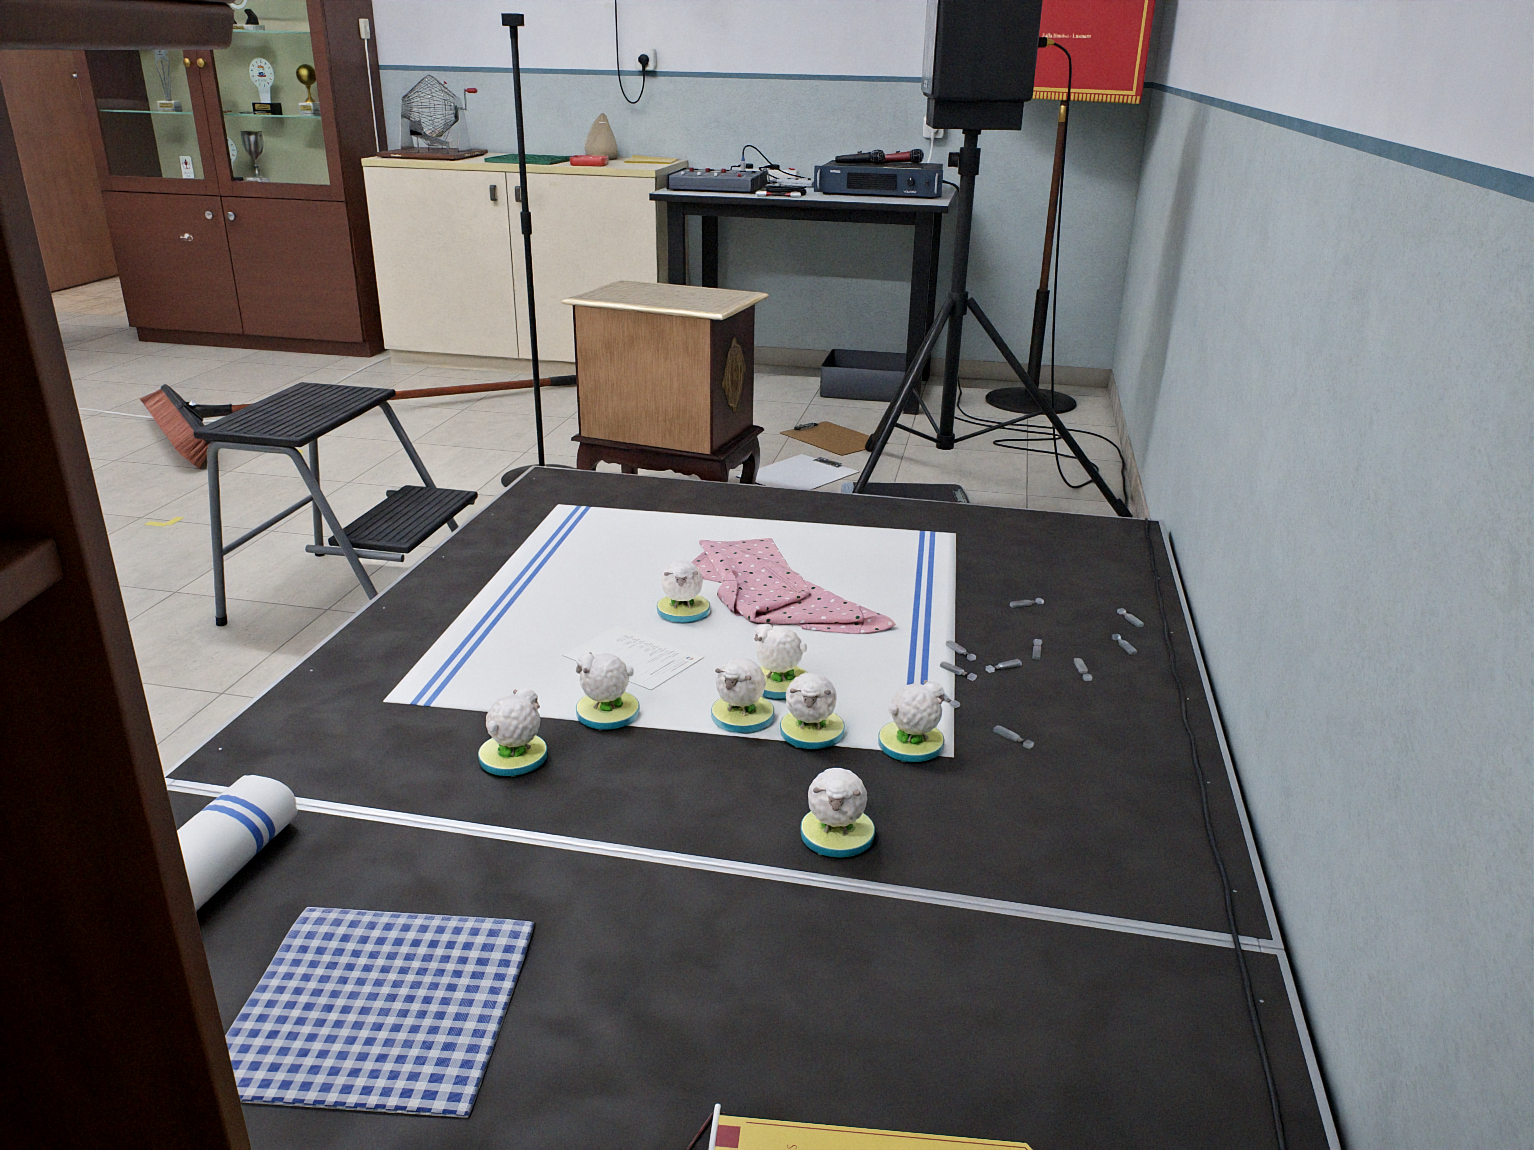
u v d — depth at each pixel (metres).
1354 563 1.405
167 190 4.729
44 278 0.465
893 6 4.264
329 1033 1.302
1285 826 1.582
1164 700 2.013
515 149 4.757
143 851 0.563
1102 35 3.807
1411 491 1.242
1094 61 3.850
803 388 4.567
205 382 4.500
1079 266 4.496
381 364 4.794
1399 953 1.147
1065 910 1.517
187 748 2.186
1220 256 2.506
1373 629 1.315
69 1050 0.619
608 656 1.900
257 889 1.527
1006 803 1.729
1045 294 4.254
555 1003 1.354
